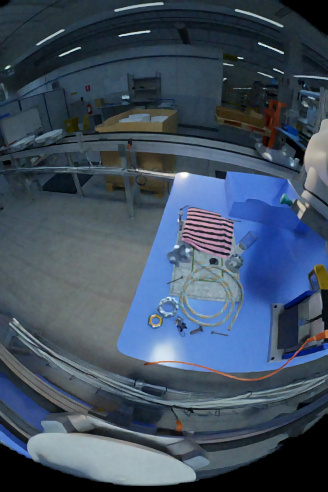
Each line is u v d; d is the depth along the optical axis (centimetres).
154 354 29.1
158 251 48.9
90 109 496.5
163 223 56.7
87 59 347.3
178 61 315.3
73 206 208.7
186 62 311.4
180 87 382.4
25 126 243.1
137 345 30.8
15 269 141.2
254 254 45.2
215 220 53.8
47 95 394.6
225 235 49.5
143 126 149.0
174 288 40.1
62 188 242.5
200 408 28.8
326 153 12.2
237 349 27.1
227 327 31.6
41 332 99.0
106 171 133.4
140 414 56.8
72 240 167.9
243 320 32.0
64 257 152.8
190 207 60.3
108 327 106.9
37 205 218.3
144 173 127.1
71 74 397.9
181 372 80.2
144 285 41.6
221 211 59.6
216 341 29.6
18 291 123.6
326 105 33.6
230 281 39.8
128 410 26.9
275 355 22.2
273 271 40.0
